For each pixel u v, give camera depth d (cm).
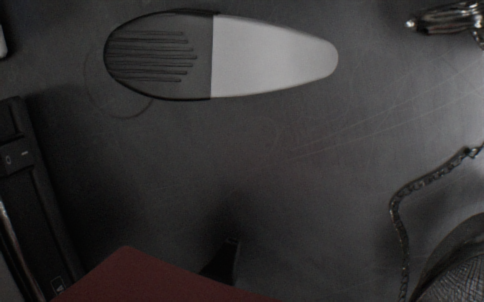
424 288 12.9
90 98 26.4
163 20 20.3
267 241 22.0
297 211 21.4
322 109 21.0
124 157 25.5
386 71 19.6
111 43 20.5
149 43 20.4
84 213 26.8
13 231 21.9
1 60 29.2
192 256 23.8
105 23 25.9
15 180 24.4
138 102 25.1
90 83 26.4
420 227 18.3
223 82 20.2
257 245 22.2
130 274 16.6
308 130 21.2
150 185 24.9
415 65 19.0
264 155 22.2
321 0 21.0
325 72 19.7
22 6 28.4
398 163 19.2
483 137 17.0
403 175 19.0
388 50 19.6
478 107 17.3
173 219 24.3
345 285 19.9
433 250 17.5
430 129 18.5
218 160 23.2
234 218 22.8
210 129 23.4
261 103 22.2
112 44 20.5
